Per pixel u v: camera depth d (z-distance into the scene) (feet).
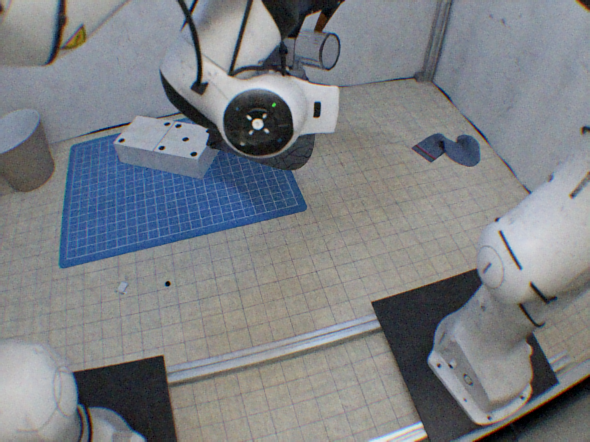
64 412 0.954
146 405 1.977
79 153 3.455
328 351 2.327
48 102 3.233
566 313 2.432
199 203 3.061
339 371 2.246
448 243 2.839
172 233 2.873
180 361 2.270
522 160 3.184
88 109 3.477
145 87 3.497
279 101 1.211
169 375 2.132
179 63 1.264
